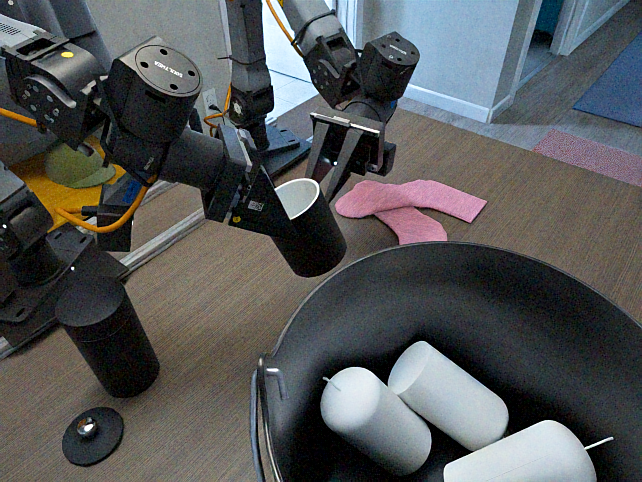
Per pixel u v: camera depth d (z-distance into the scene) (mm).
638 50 3275
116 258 789
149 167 448
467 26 2375
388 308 507
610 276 735
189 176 463
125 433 565
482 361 542
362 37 2720
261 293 725
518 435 446
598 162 2271
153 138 412
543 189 904
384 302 500
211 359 639
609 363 426
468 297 502
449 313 519
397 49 596
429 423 562
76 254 746
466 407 489
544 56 3252
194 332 673
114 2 1568
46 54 411
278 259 779
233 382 613
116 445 555
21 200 617
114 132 419
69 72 409
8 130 1256
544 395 500
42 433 568
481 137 1050
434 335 541
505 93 2602
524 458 423
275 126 1102
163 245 798
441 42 2513
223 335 668
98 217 453
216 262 777
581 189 901
